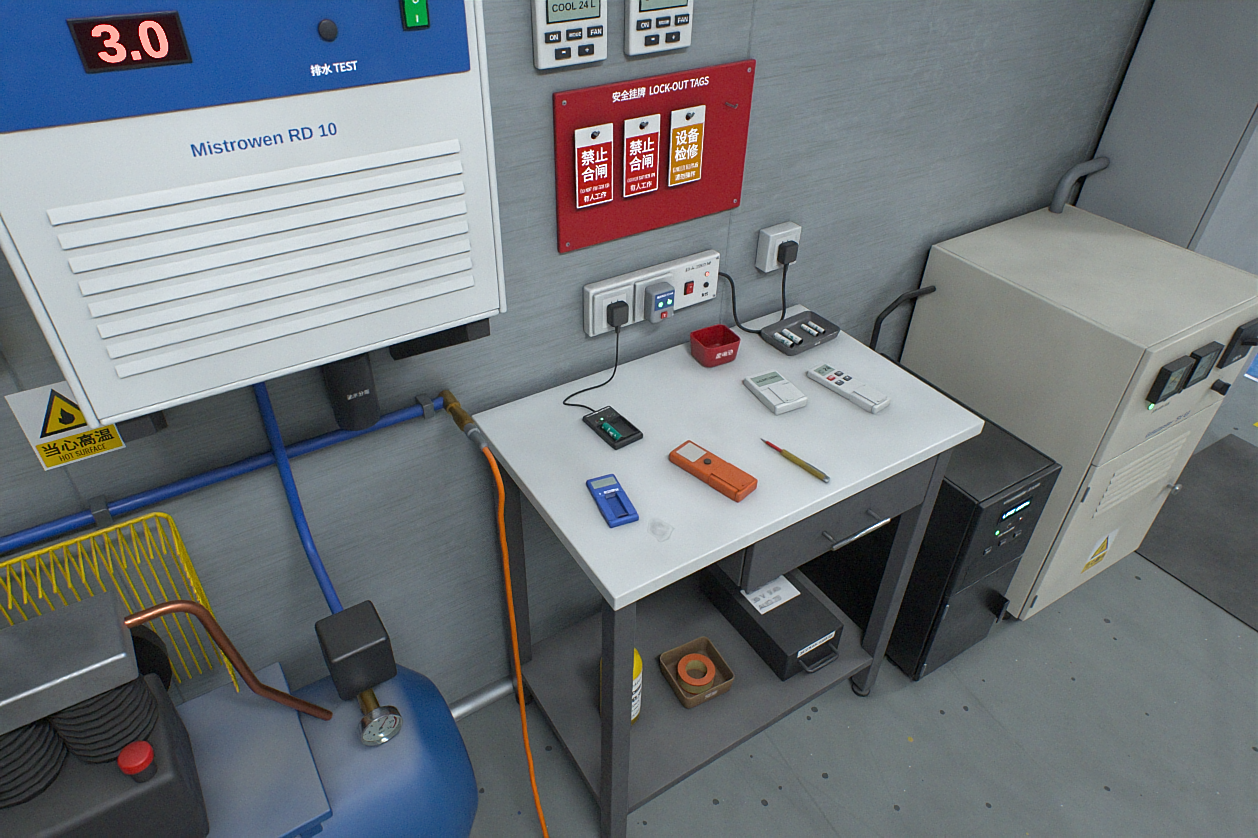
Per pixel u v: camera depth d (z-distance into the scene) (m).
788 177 1.666
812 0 1.470
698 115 1.431
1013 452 1.834
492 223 0.921
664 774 1.714
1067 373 1.817
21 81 0.639
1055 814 1.831
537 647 1.956
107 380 0.788
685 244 1.611
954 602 1.891
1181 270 1.923
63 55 0.643
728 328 1.679
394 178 0.831
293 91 0.740
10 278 1.040
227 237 0.775
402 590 1.693
